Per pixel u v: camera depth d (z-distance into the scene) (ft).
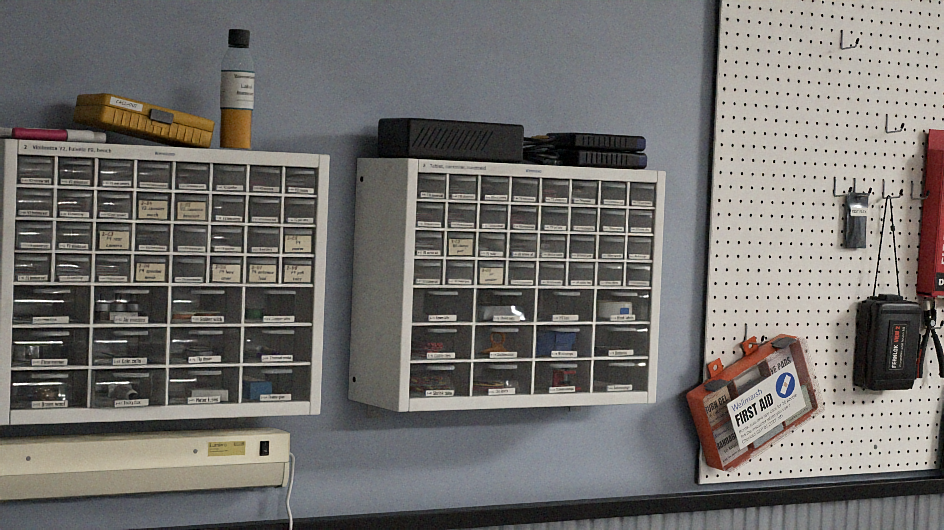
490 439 10.414
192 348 9.071
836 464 11.716
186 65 9.334
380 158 9.649
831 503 11.702
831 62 11.512
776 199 11.338
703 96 11.080
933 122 12.001
